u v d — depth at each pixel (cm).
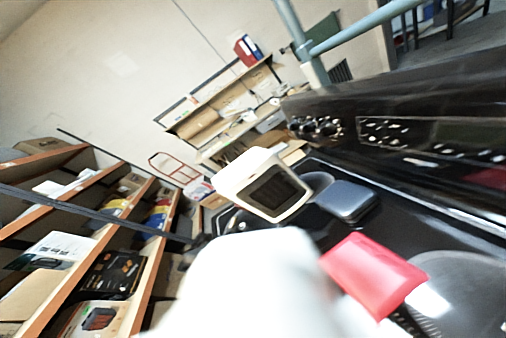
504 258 20.9
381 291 23.7
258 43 190.7
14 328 70.7
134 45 162.1
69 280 87.5
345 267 28.4
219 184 36.0
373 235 31.0
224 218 63.1
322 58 220.6
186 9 158.9
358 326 23.3
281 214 45.0
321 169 53.7
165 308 112.6
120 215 142.6
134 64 169.7
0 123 164.9
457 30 252.7
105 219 129.6
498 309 18.5
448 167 21.3
